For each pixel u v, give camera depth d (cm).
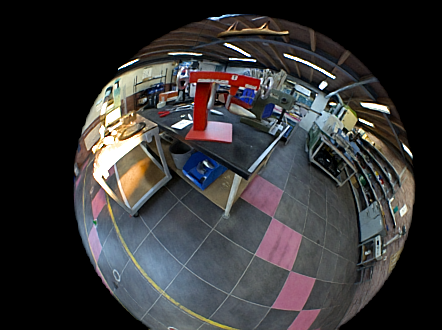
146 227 75.9
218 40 79.8
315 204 158.7
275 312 51.7
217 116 80.7
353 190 238.7
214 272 74.5
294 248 105.8
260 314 49.9
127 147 39.3
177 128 56.8
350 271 82.5
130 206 64.9
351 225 154.7
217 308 49.6
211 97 37.0
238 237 101.6
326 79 146.5
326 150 231.2
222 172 119.1
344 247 116.3
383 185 102.0
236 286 69.9
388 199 79.7
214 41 82.9
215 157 49.9
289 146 262.4
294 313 48.0
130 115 46.6
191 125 62.1
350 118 163.4
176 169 108.5
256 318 45.8
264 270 85.1
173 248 76.1
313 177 206.7
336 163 229.2
